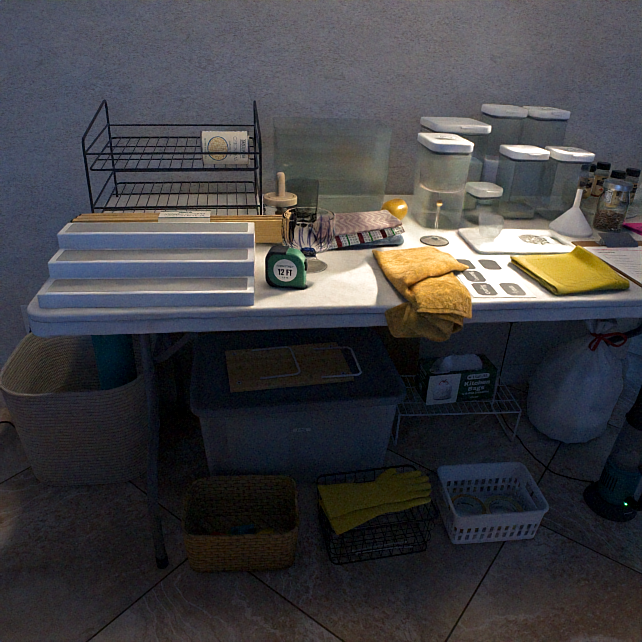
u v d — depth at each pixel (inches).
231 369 60.20
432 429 72.59
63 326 36.30
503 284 42.83
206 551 50.06
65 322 36.31
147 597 49.31
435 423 73.74
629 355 91.69
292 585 51.14
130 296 36.83
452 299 38.72
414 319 38.53
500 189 55.05
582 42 61.10
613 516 59.00
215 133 49.45
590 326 66.69
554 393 67.69
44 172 60.12
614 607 49.76
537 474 65.55
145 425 60.86
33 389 64.55
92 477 60.66
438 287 39.81
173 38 55.68
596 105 64.78
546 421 69.44
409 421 73.94
